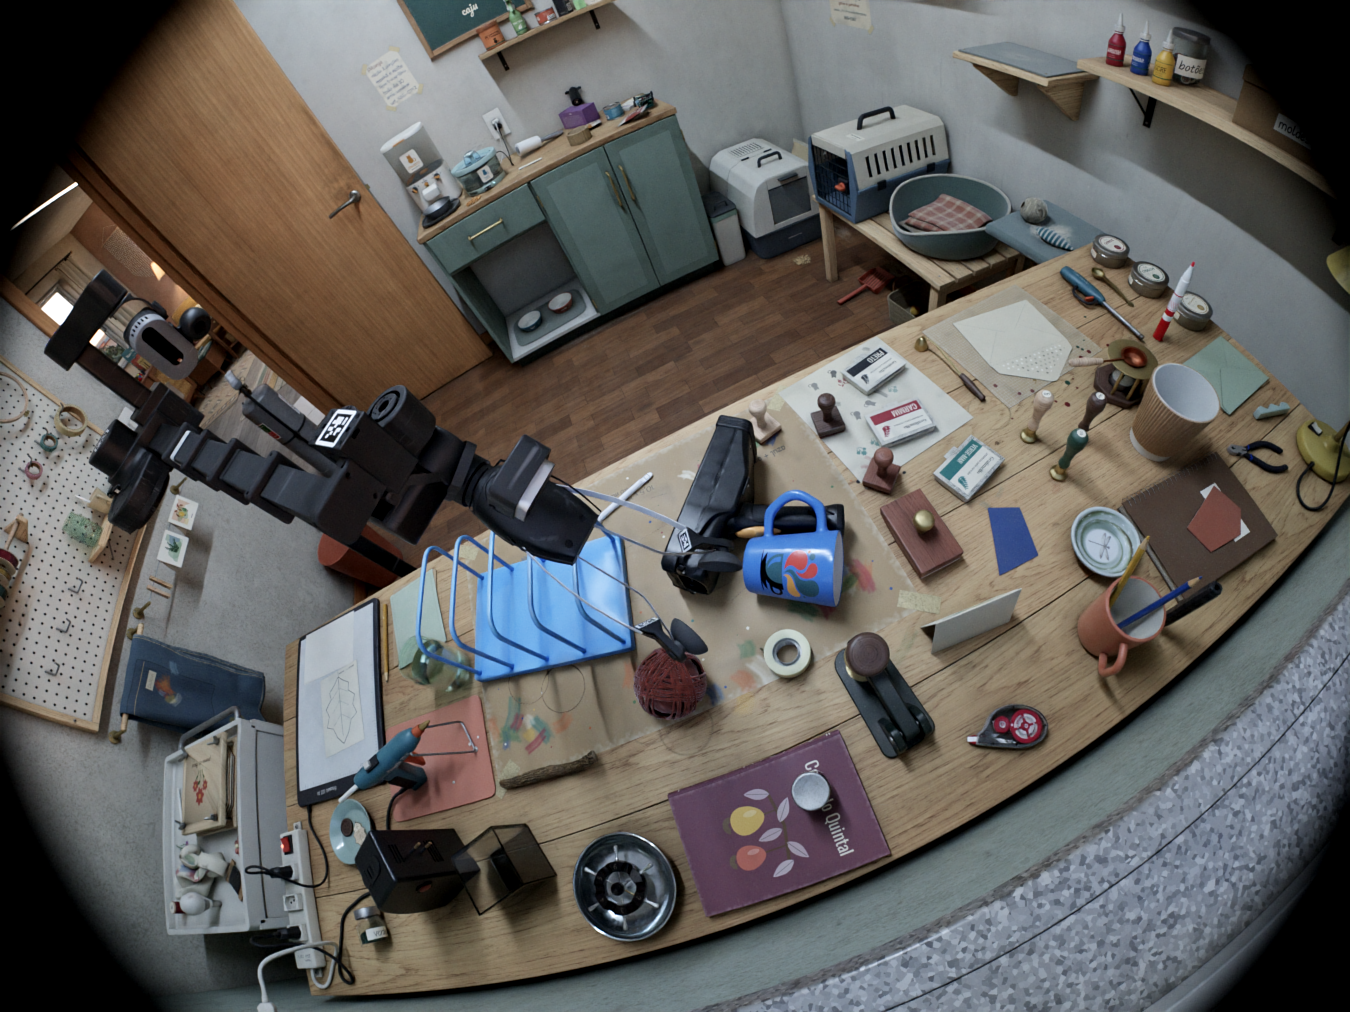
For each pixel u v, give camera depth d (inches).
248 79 40.99
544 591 27.50
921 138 51.20
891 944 7.98
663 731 22.63
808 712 21.21
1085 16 25.30
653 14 59.48
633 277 81.24
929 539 22.30
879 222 58.15
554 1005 14.51
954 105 47.49
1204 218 27.20
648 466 30.59
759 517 24.14
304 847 23.68
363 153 60.93
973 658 20.08
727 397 71.14
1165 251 32.98
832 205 61.20
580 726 23.82
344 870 22.80
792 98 77.52
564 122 68.11
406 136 55.55
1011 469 23.65
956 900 11.04
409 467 13.16
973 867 12.96
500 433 82.28
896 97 55.70
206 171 46.89
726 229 80.89
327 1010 17.21
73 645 26.14
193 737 35.47
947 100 47.94
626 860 19.90
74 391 32.73
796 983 8.01
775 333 74.94
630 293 83.58
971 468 23.79
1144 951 5.70
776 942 14.82
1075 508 21.55
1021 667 19.17
